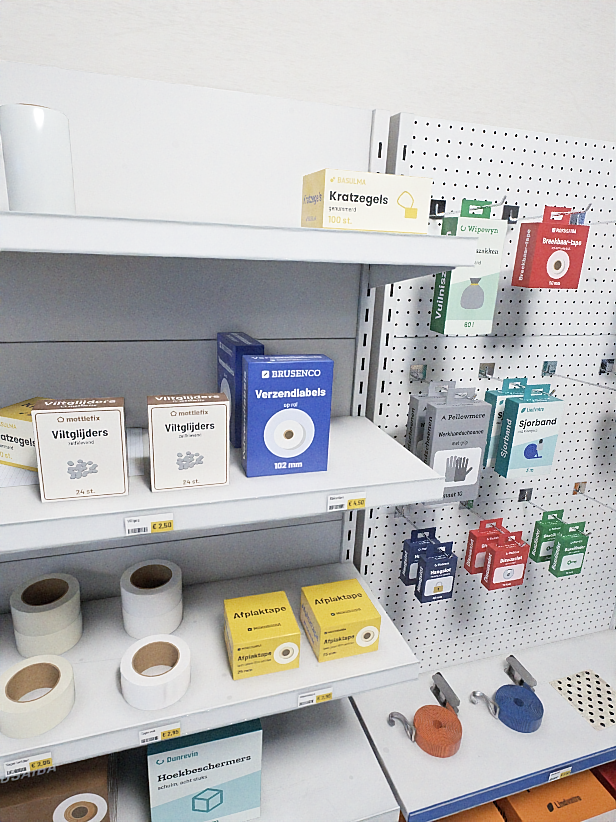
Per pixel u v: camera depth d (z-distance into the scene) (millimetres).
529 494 1330
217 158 880
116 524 676
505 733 1238
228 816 983
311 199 734
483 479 1272
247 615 916
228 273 942
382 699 1315
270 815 1011
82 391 925
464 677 1394
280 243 634
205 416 723
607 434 1356
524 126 1088
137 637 950
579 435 1327
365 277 1014
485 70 1028
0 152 787
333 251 657
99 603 1038
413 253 691
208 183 887
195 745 909
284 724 1203
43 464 677
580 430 1323
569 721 1278
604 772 1503
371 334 1054
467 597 1377
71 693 802
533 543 1259
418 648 1378
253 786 978
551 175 1083
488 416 990
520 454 1040
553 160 1074
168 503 706
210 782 944
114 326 909
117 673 875
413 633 1355
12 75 764
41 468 677
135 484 755
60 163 623
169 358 954
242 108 869
